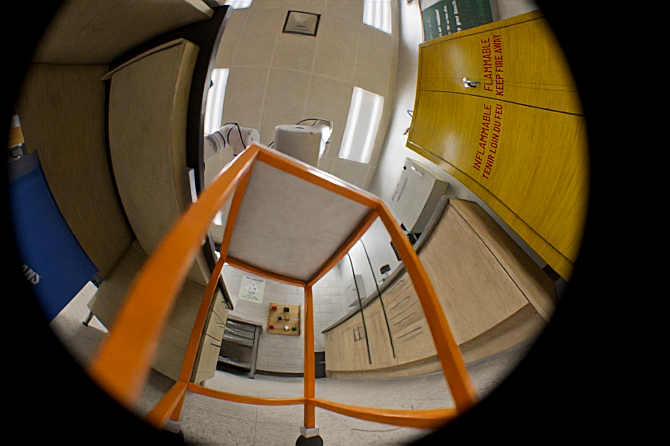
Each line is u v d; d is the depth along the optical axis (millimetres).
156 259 71
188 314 393
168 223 392
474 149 492
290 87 2251
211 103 2314
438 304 111
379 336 628
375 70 2077
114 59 183
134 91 232
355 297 1906
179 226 110
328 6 1614
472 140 505
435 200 1103
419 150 1068
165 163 315
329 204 420
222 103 2324
